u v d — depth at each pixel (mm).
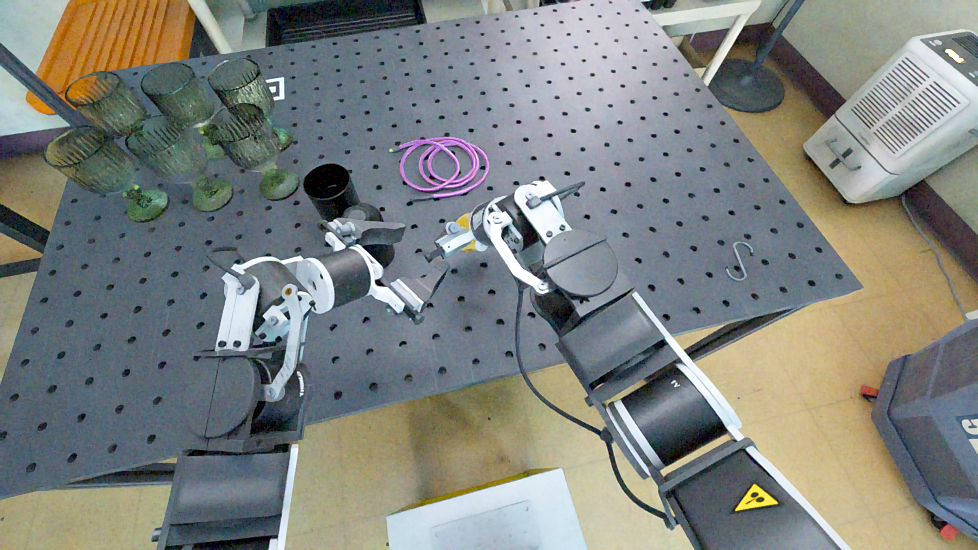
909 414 1085
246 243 688
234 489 282
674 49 929
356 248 415
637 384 1334
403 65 913
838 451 1230
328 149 791
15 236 1214
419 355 590
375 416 1296
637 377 314
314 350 596
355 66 913
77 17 1296
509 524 747
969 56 1273
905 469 1117
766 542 201
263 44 1419
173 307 632
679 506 263
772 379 1336
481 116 830
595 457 1230
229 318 317
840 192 1633
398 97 861
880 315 1439
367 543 1133
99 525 1161
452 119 827
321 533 1145
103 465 525
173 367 586
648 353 308
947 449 996
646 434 290
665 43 940
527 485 786
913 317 1434
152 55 1186
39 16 1437
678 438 284
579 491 1187
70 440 541
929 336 1400
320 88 879
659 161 765
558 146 787
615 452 1236
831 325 1423
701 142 787
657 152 776
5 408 562
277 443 318
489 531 743
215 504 275
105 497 1195
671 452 287
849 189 1595
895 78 1379
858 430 1258
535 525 746
